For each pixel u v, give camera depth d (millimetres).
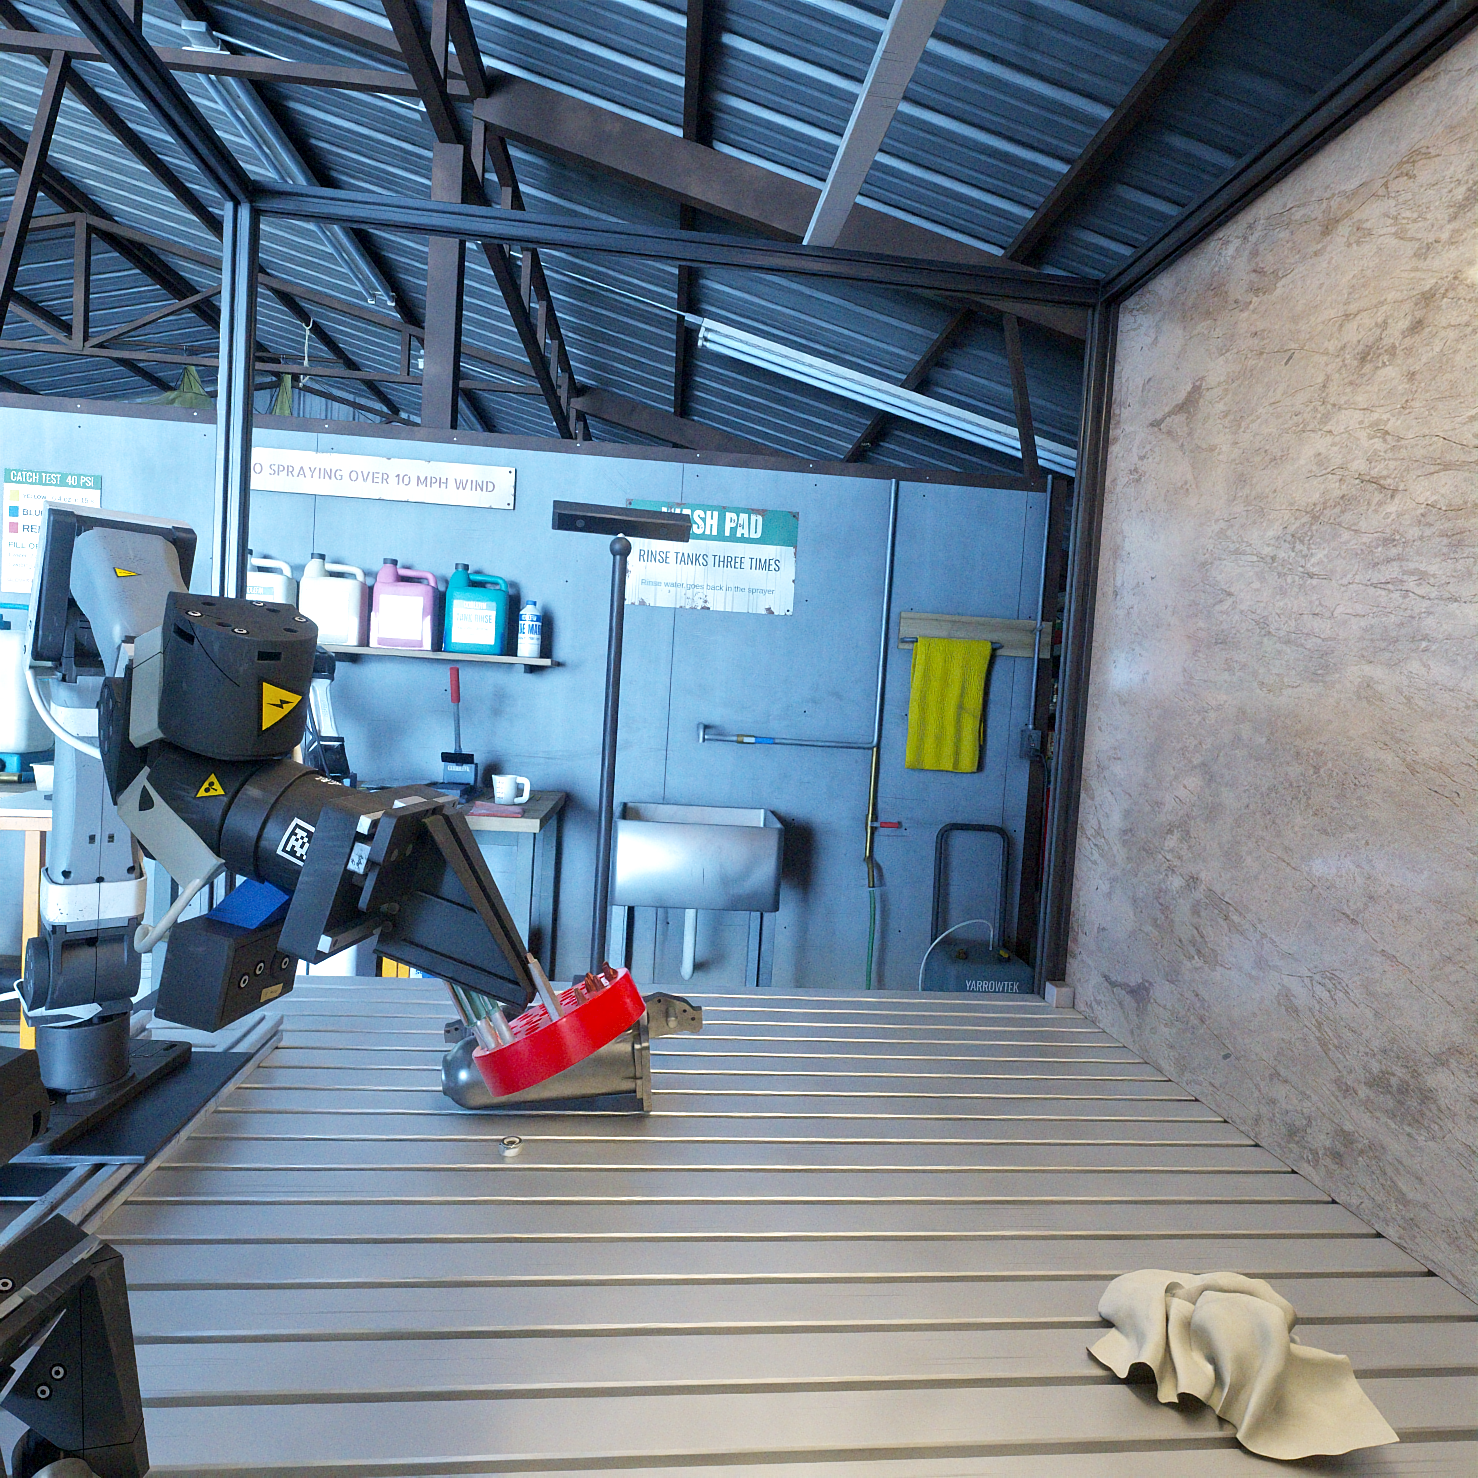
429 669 3144
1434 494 711
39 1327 401
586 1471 458
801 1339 562
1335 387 820
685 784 3232
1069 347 4340
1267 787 878
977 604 3277
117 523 640
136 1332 534
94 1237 438
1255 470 921
